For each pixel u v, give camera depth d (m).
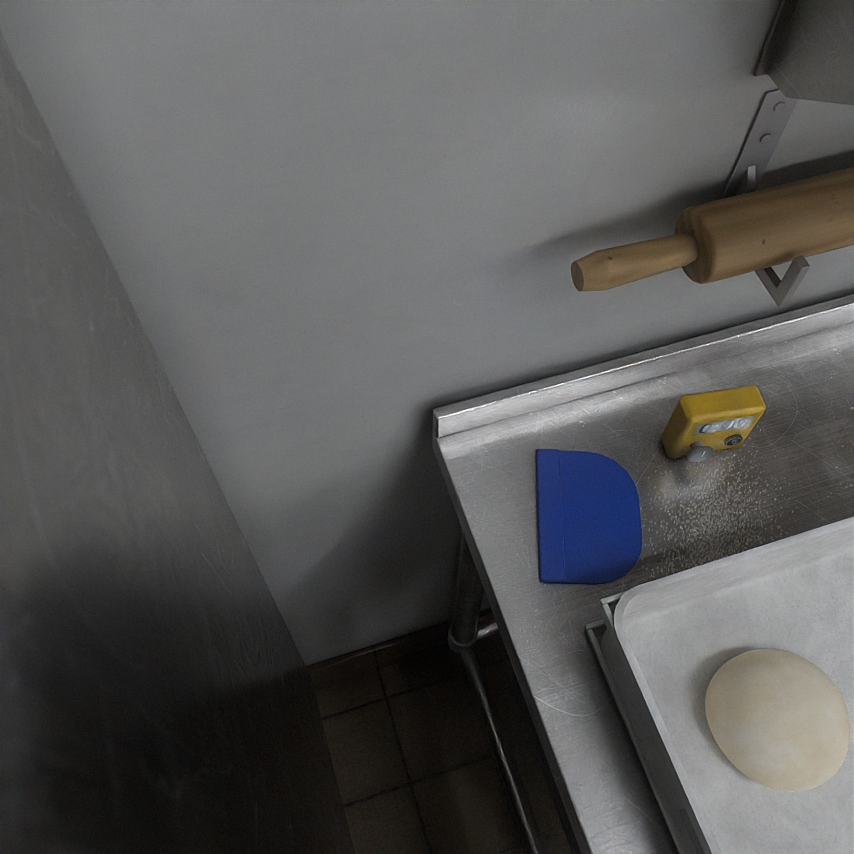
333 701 1.605
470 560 1.053
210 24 0.445
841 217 0.661
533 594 0.781
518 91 0.548
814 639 0.751
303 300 0.657
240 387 0.729
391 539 1.127
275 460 0.854
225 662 0.550
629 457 0.852
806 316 0.892
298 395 0.767
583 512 0.819
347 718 1.590
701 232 0.652
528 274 0.720
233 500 0.897
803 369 0.906
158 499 0.470
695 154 0.656
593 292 0.775
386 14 0.472
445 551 1.231
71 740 0.233
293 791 0.734
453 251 0.664
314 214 0.584
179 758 0.352
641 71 0.567
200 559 0.565
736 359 0.912
